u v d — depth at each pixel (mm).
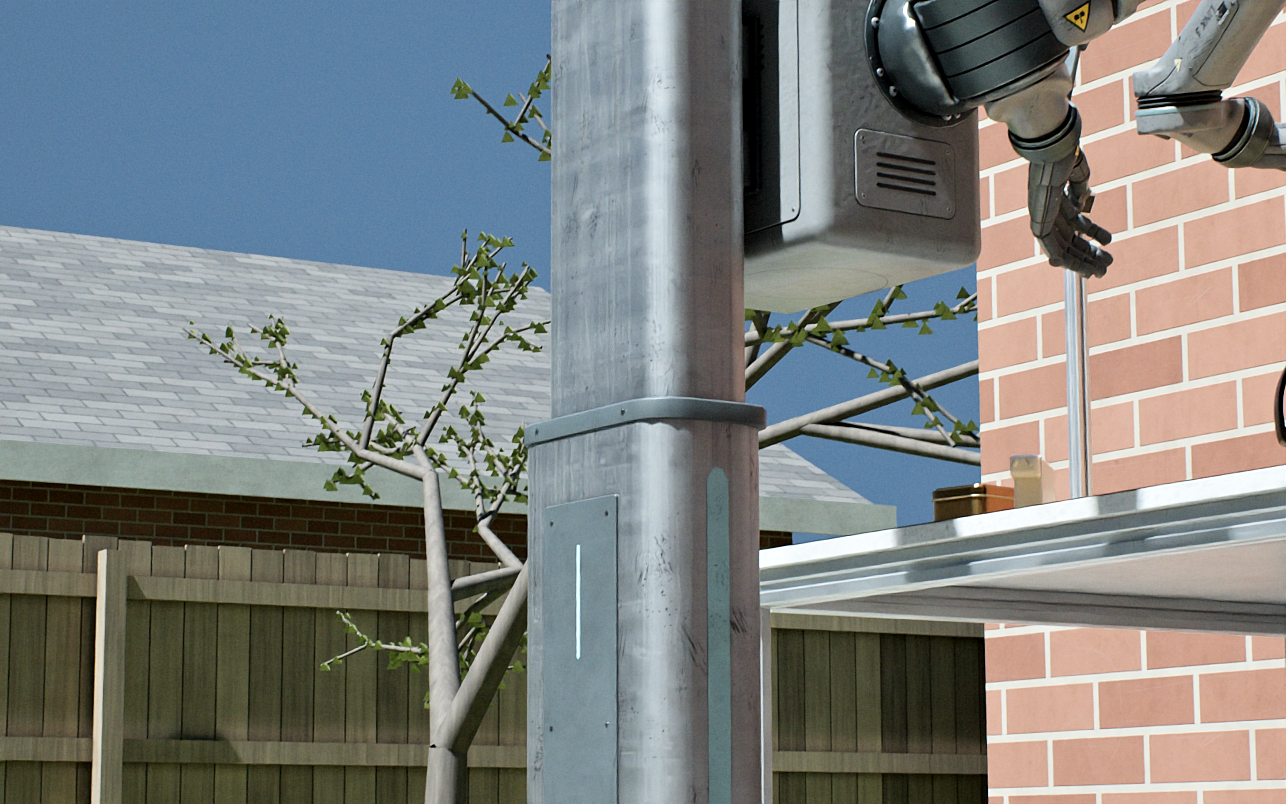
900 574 2720
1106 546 2465
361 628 11814
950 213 2174
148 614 11331
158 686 11311
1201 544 2362
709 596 2036
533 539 2161
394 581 11923
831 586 2817
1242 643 3591
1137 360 3808
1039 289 4000
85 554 11227
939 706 13326
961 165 2189
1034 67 2077
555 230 2200
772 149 2158
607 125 2148
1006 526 2571
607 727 2047
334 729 11687
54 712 11072
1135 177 3841
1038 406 3981
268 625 11596
